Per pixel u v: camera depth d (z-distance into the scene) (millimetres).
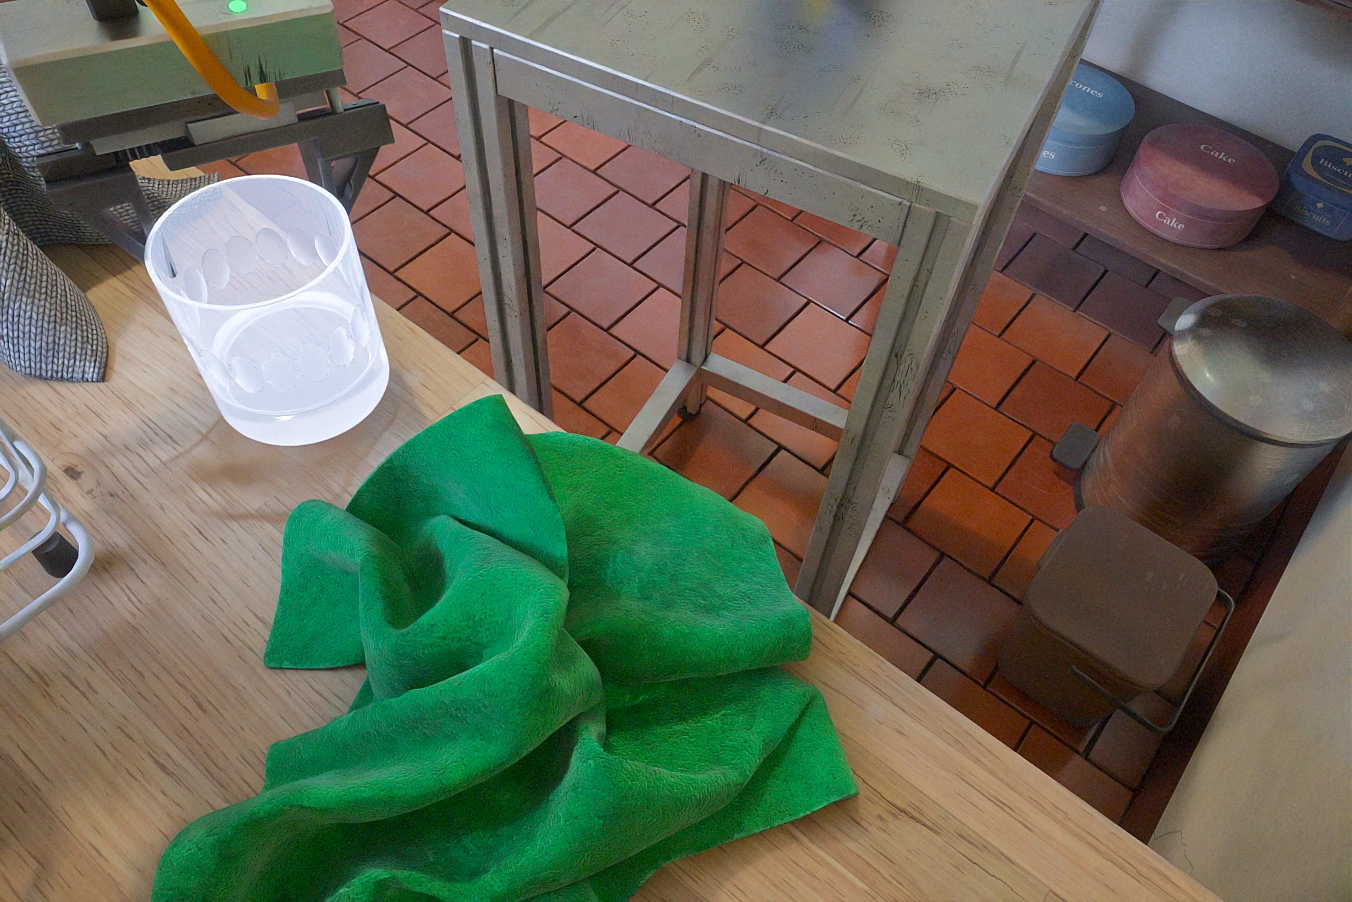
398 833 358
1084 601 1244
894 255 1894
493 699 334
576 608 395
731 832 360
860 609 1447
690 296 1414
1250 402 1224
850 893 358
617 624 375
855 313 1810
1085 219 1646
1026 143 1007
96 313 497
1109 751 1341
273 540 430
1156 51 1901
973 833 373
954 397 1693
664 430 1619
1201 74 1875
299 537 408
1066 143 1659
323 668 395
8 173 501
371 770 347
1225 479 1304
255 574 420
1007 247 1924
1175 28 1854
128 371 480
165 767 371
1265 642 1194
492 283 872
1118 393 1718
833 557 927
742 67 651
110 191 397
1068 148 1665
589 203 1934
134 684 389
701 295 1401
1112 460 1457
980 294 1170
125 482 443
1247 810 889
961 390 1713
